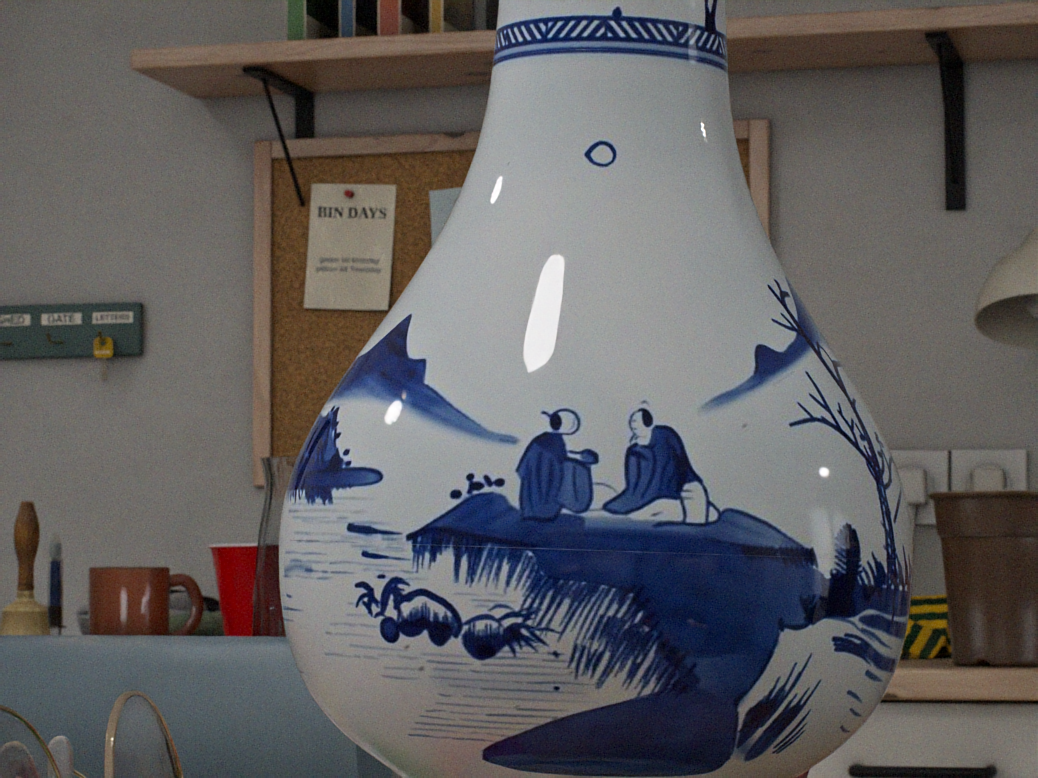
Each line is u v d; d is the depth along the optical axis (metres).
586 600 0.480
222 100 3.451
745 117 3.288
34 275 3.497
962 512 2.622
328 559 0.504
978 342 3.204
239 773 1.027
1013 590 2.601
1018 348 3.192
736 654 0.485
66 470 3.470
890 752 2.600
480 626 0.484
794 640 0.490
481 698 0.487
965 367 3.206
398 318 0.523
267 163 3.413
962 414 3.203
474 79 3.328
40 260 3.497
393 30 3.218
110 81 3.489
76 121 3.497
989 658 2.610
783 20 3.070
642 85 0.522
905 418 3.219
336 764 1.003
